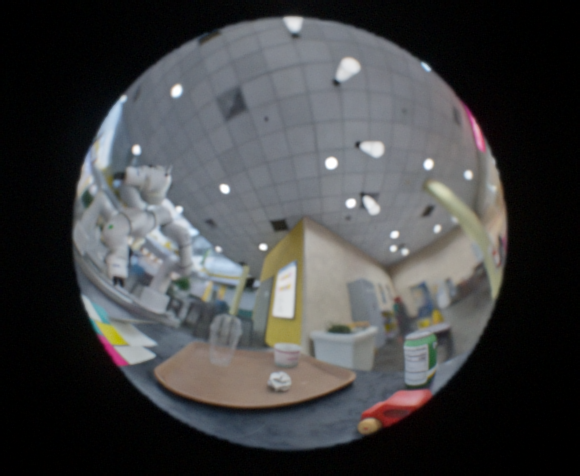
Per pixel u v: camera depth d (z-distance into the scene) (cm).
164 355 8.5
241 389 9.2
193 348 18.0
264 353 28.9
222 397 5.6
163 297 29.6
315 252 271.0
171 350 11.9
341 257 329.2
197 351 17.9
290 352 24.6
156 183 19.2
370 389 7.3
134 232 17.7
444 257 301.5
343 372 15.6
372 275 400.6
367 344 94.9
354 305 220.2
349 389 9.4
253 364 21.0
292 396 9.1
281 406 6.4
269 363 23.4
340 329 119.4
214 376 10.6
